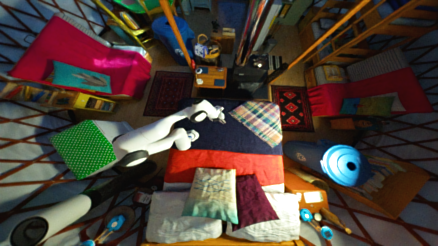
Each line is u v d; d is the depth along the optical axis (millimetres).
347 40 2246
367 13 1248
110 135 1238
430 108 1067
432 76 1407
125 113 1707
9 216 685
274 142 1074
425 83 1444
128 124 1648
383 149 1407
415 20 1113
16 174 886
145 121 1688
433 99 1337
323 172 1017
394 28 1165
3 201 741
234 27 2388
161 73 1944
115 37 2129
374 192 1008
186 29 1357
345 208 1025
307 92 1899
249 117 1139
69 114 1602
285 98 1936
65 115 1547
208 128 1093
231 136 1082
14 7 1282
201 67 1506
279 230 732
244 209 690
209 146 1039
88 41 1383
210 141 1057
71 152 1068
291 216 770
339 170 937
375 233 813
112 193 910
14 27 1286
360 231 850
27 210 738
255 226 734
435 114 1269
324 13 1956
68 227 747
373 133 1636
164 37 1355
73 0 1648
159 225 715
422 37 1509
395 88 1269
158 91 1841
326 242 809
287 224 749
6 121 1057
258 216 659
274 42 1973
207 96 1856
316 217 915
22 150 1025
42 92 1118
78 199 727
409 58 1613
